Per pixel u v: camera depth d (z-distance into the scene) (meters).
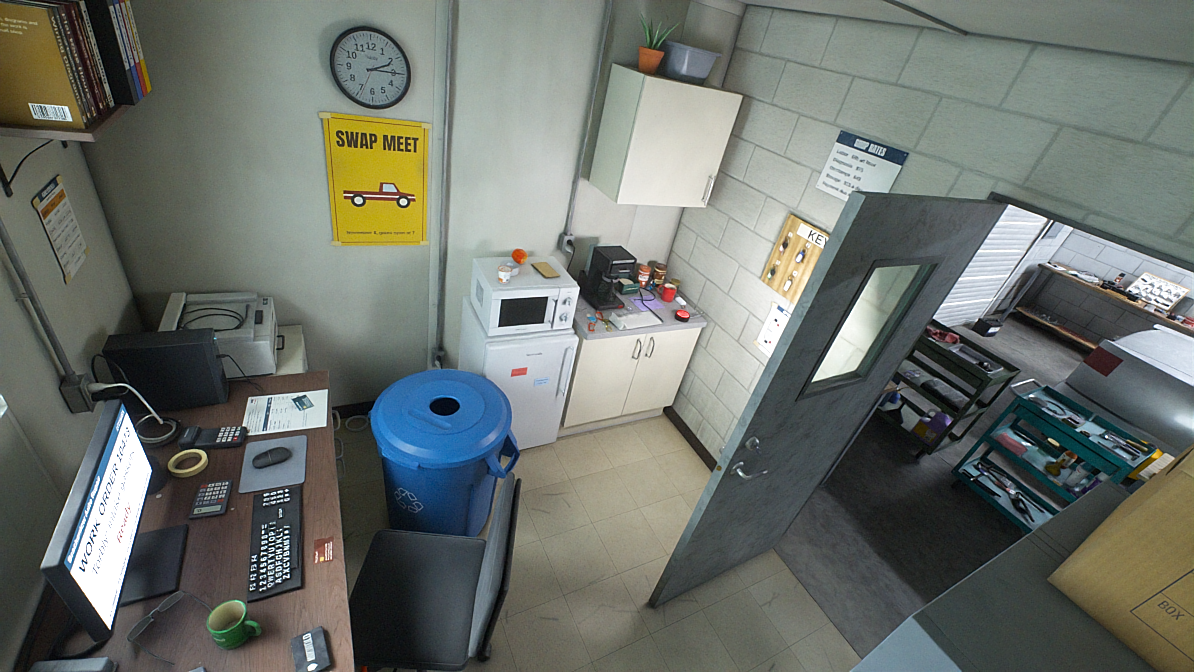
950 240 1.587
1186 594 0.480
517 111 2.310
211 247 2.055
